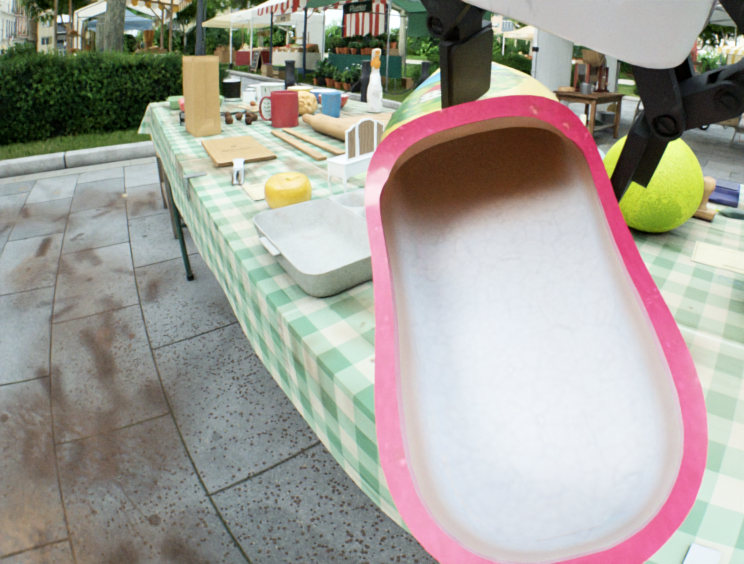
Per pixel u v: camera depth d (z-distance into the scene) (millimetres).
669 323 87
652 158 131
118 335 835
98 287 1014
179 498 426
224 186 529
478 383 125
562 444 100
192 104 788
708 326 281
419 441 88
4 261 849
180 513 390
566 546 62
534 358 130
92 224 1434
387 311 109
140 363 769
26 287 801
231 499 483
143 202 1825
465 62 173
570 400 113
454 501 83
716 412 187
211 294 1202
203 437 620
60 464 313
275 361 312
